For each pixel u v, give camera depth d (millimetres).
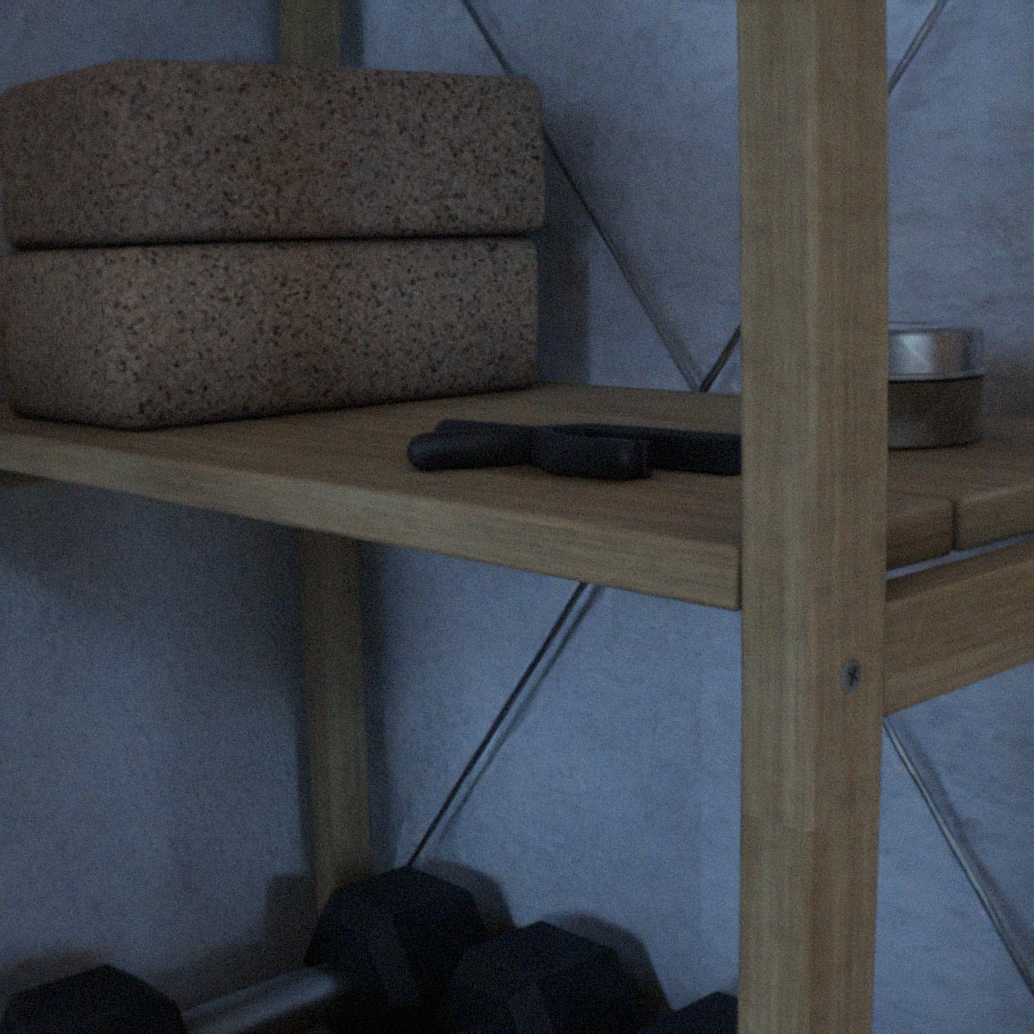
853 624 382
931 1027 742
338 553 974
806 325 361
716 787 823
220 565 974
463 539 457
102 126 636
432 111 730
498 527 446
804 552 370
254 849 1013
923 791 708
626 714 864
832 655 377
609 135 817
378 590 1010
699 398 738
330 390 714
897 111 692
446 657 969
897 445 549
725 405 705
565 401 736
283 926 1034
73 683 914
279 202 684
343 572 978
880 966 760
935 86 676
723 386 785
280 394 696
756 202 366
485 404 731
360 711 999
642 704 854
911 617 402
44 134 677
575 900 914
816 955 388
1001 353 671
